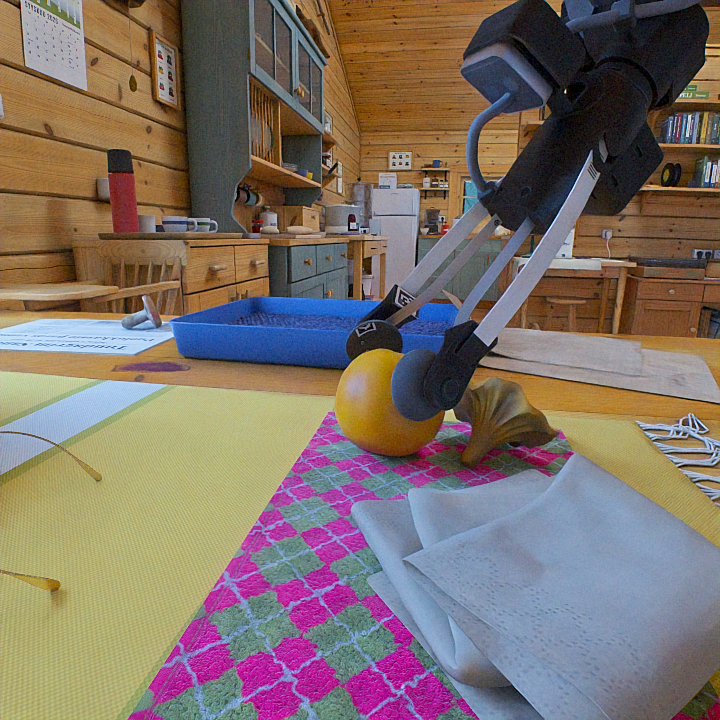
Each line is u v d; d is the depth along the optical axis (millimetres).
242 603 174
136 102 1664
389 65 4815
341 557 201
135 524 227
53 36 1268
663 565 157
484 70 245
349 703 135
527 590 153
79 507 240
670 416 379
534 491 231
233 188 2012
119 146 1594
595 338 675
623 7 238
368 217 4493
